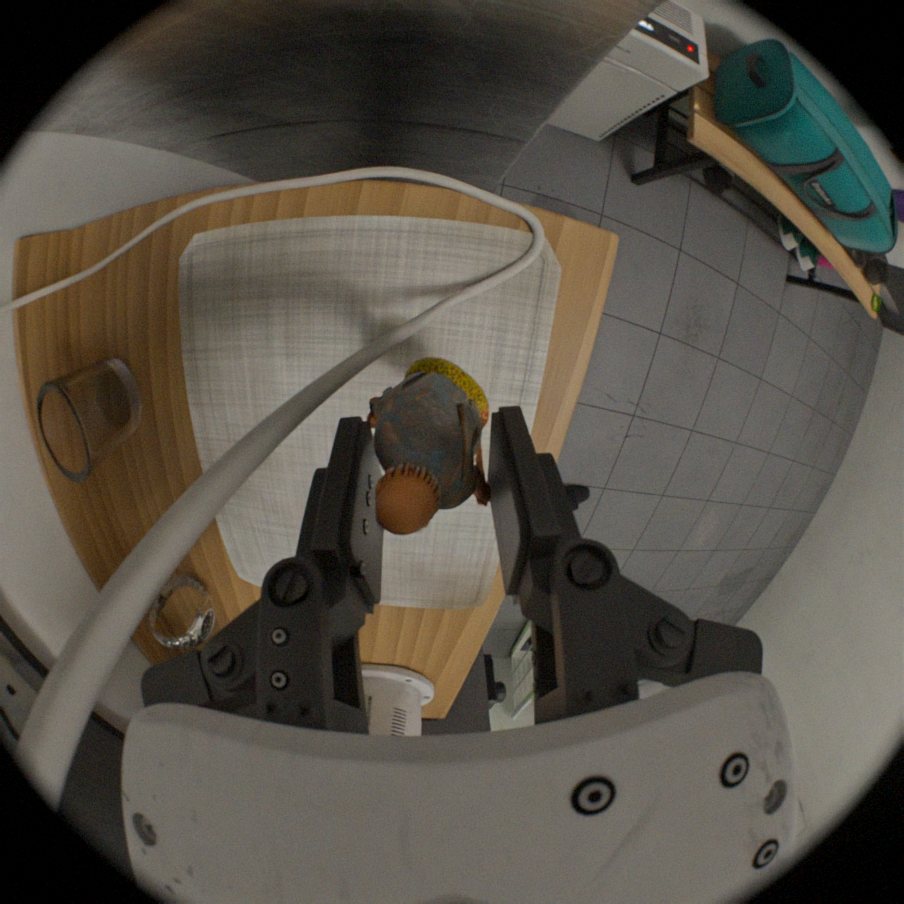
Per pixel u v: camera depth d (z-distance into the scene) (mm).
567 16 53
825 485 1385
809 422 1163
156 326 169
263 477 222
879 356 934
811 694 1019
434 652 332
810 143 176
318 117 189
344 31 75
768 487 1337
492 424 89
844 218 268
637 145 690
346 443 79
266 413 201
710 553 1520
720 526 1429
